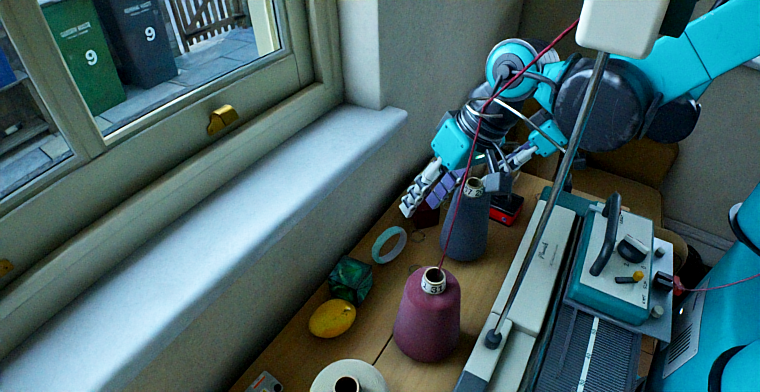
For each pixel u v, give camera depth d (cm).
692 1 11.1
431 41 75.8
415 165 93.4
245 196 50.4
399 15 61.1
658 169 127.9
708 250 145.7
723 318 41.8
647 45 11.1
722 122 117.2
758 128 110.1
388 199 85.9
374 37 58.7
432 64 80.4
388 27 59.6
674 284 52.5
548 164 109.7
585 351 48.9
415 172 95.2
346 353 56.5
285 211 47.9
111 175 39.4
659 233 88.4
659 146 123.6
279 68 56.6
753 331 38.5
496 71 37.5
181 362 44.7
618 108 29.2
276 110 56.8
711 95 114.7
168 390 44.1
